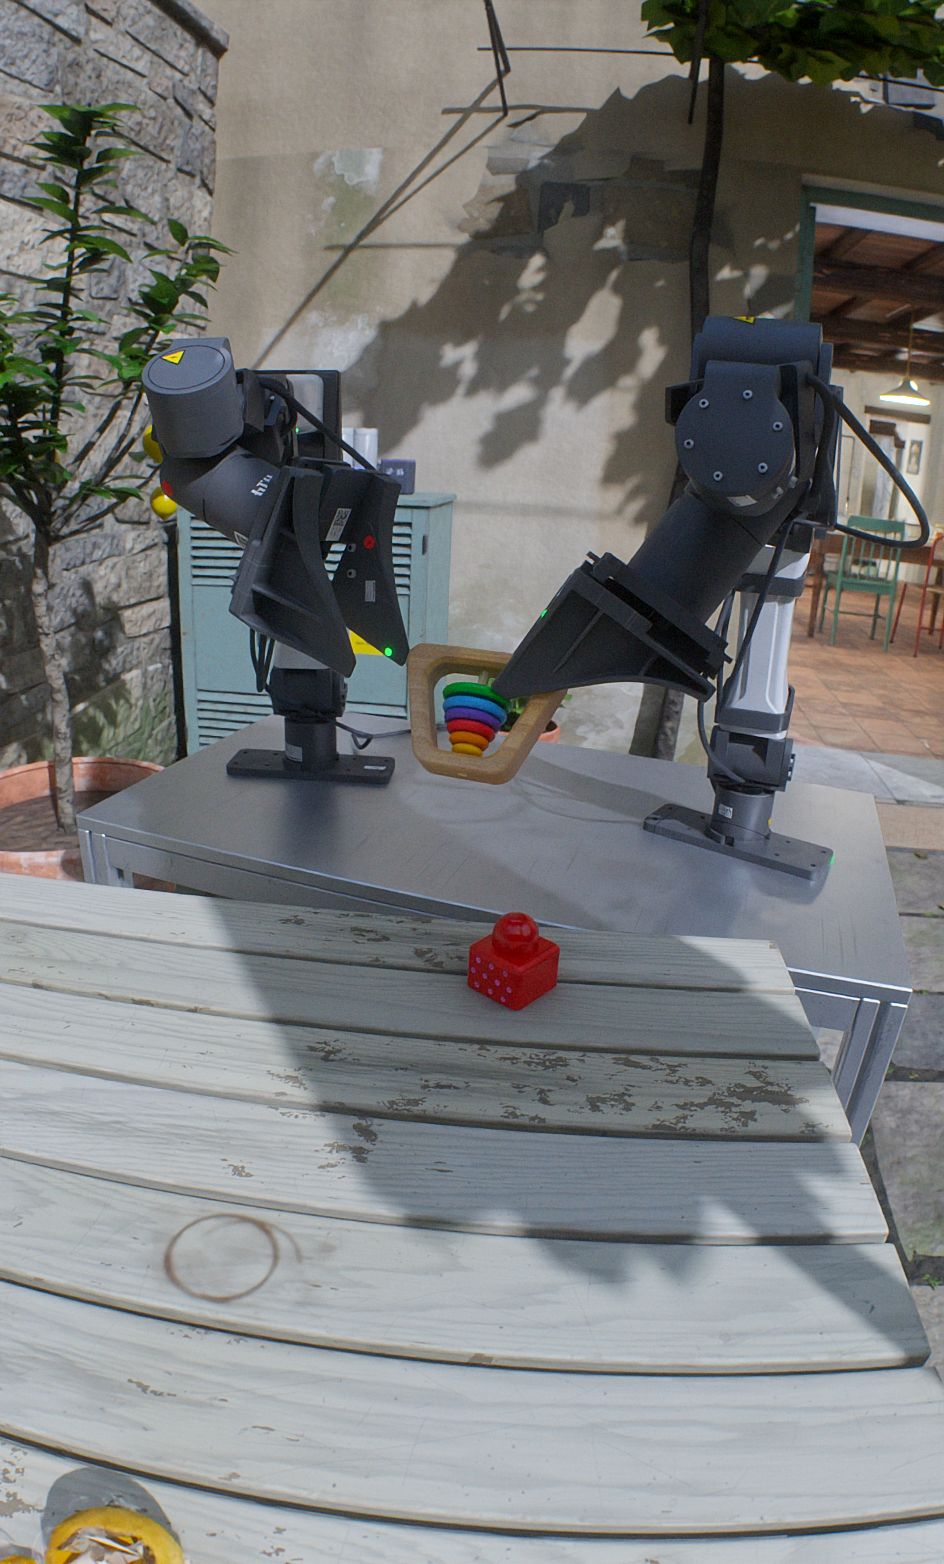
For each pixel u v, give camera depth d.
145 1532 0.224
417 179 2.512
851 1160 0.454
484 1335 0.349
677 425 0.405
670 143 2.367
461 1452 0.293
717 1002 0.603
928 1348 0.333
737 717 0.818
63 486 1.405
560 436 2.754
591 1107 0.498
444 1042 0.551
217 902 0.700
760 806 0.880
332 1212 0.418
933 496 9.437
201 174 2.483
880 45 1.899
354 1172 0.440
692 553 0.469
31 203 1.721
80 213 1.921
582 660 0.493
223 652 2.729
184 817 0.920
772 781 0.851
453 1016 0.578
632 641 0.486
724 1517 0.265
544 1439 0.300
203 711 2.815
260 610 0.534
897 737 3.745
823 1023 0.706
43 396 1.214
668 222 2.466
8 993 0.556
